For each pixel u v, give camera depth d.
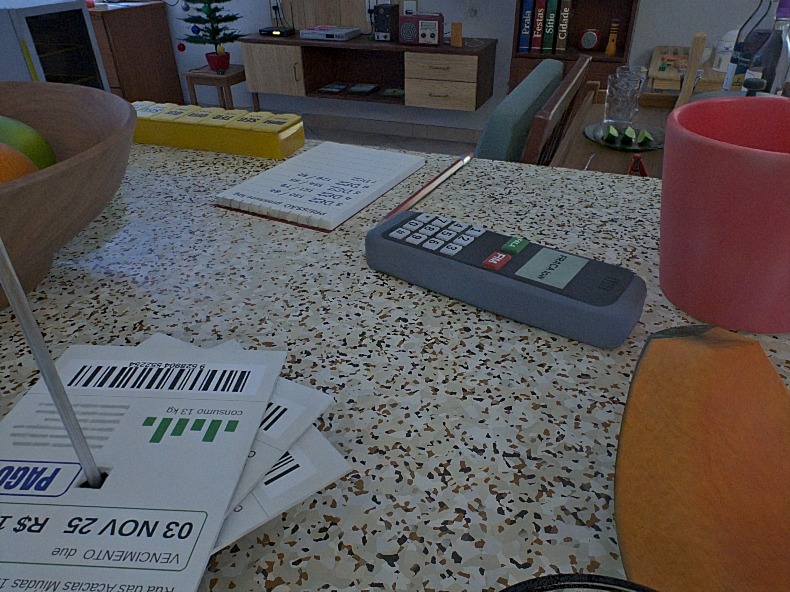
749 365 0.171
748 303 0.283
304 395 0.227
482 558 0.194
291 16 3.760
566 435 0.240
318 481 0.193
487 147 1.050
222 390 0.228
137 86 3.996
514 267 0.307
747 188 0.253
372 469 0.226
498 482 0.220
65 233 0.290
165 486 0.189
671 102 1.436
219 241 0.396
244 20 3.939
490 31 3.385
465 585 0.186
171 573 0.163
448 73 3.197
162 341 0.259
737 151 0.248
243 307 0.326
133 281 0.352
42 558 0.168
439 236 0.337
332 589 0.186
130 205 0.451
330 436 0.242
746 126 0.323
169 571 0.164
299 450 0.205
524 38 3.077
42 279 0.346
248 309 0.324
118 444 0.205
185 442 0.205
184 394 0.226
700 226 0.278
